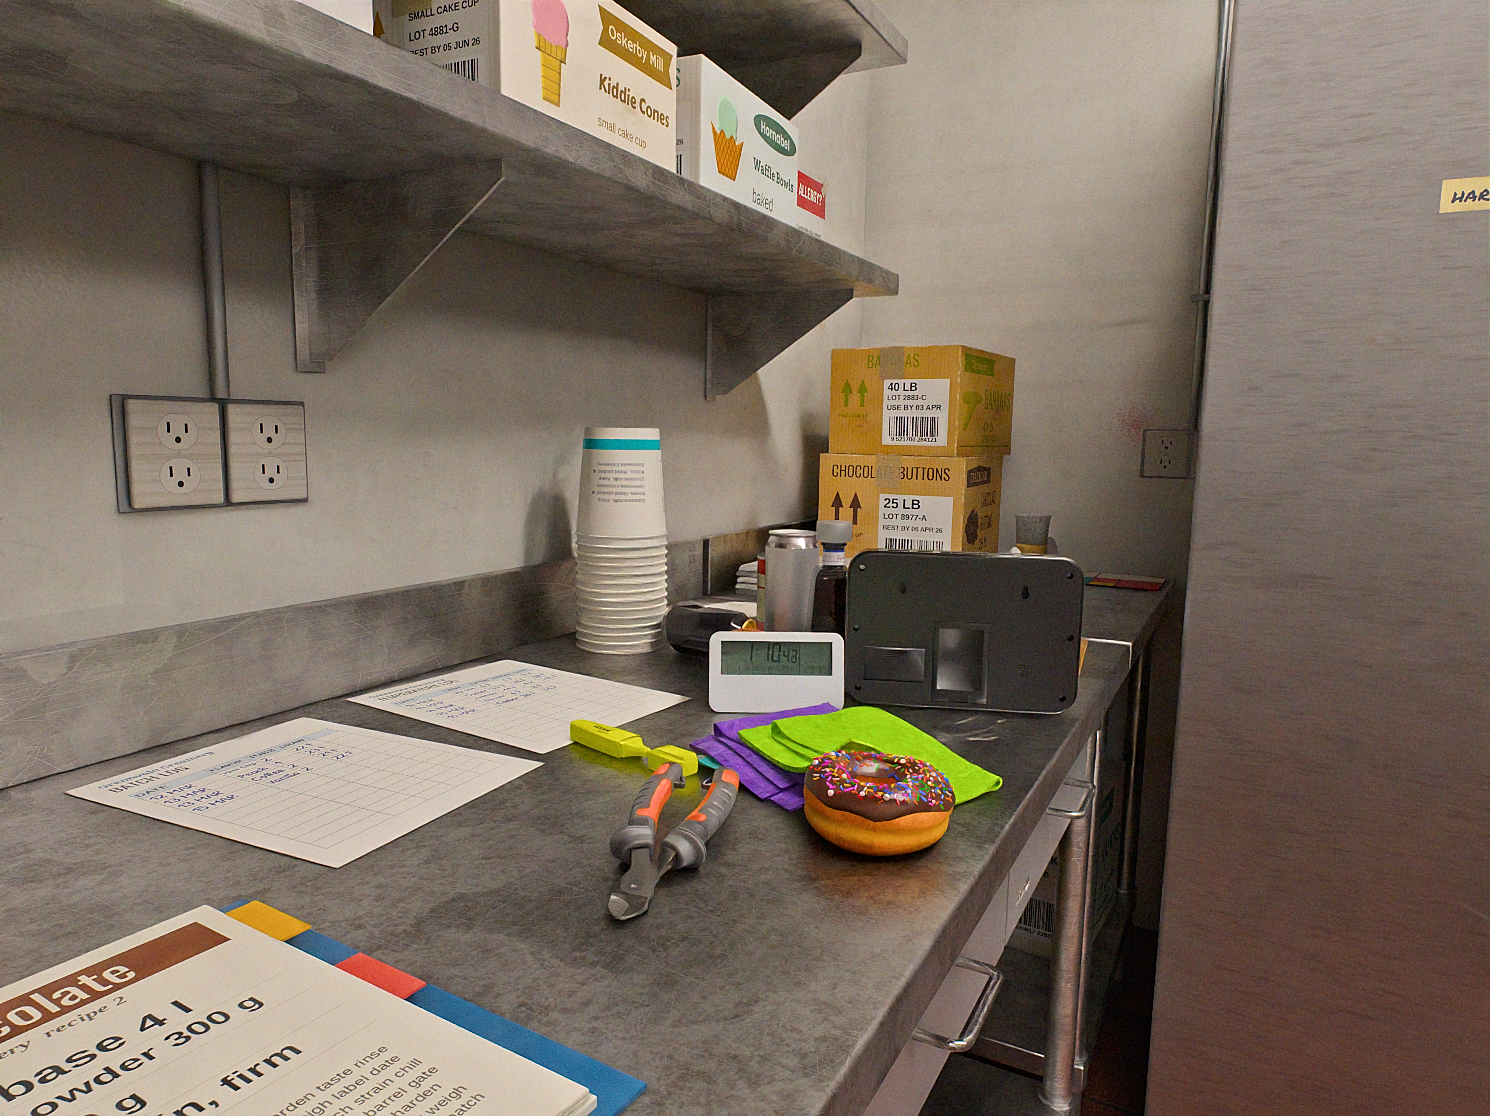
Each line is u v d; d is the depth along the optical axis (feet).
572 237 3.749
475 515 3.875
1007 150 6.658
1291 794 4.050
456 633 3.677
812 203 6.383
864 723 2.703
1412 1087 3.954
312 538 3.216
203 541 2.884
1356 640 3.877
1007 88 6.614
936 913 1.839
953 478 5.654
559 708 3.129
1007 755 2.759
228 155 2.687
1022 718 3.125
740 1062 1.394
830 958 1.675
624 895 1.828
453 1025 1.396
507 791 2.416
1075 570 3.085
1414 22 3.574
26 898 1.832
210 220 2.775
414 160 2.703
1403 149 3.631
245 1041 1.351
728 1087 1.340
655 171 3.091
